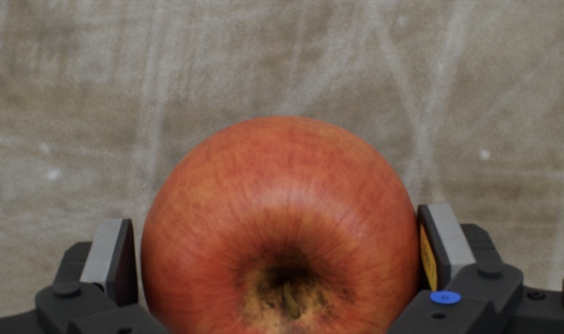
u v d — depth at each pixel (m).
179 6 0.284
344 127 0.290
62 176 0.292
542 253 0.297
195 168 0.251
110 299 0.217
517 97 0.289
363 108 0.289
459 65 0.288
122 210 0.293
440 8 0.285
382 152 0.291
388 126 0.290
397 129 0.290
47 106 0.289
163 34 0.286
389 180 0.255
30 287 0.297
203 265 0.239
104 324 0.196
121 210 0.293
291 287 0.251
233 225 0.238
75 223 0.294
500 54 0.287
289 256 0.243
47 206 0.293
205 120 0.290
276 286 0.250
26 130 0.290
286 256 0.243
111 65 0.287
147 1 0.284
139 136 0.290
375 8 0.285
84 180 0.292
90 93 0.288
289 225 0.238
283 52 0.287
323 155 0.246
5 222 0.294
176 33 0.286
